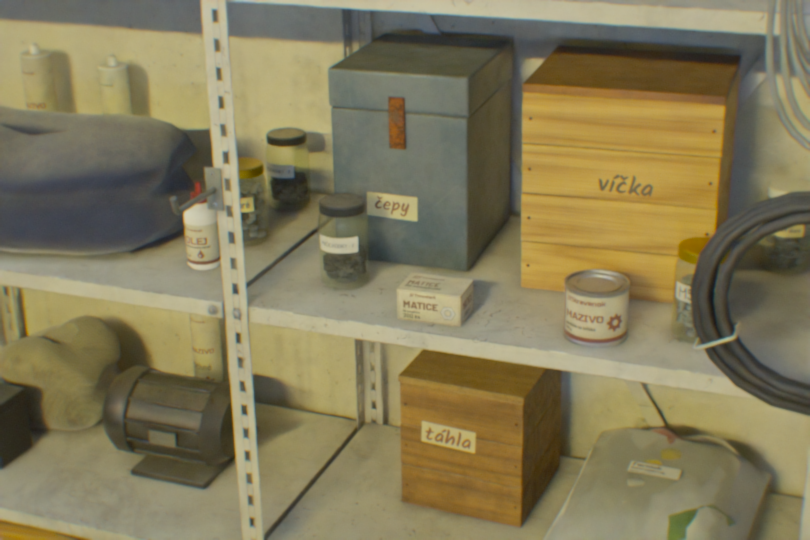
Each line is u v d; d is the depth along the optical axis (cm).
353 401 248.8
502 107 205.8
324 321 184.2
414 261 199.9
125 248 204.3
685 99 174.8
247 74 231.7
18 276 201.2
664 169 179.2
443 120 190.0
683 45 202.7
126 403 225.5
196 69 235.1
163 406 223.9
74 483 227.2
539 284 191.0
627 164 180.5
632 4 153.1
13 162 204.7
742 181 207.0
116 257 205.6
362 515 216.6
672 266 183.9
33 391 241.4
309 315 184.8
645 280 185.9
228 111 177.2
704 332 155.7
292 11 224.2
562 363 173.1
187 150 210.8
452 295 178.9
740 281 192.8
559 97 179.9
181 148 209.7
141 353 263.0
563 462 230.7
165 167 203.0
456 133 190.1
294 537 211.1
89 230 202.3
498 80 201.2
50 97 238.2
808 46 141.3
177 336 258.2
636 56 193.6
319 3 167.1
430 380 209.2
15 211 204.2
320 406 251.9
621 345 174.2
